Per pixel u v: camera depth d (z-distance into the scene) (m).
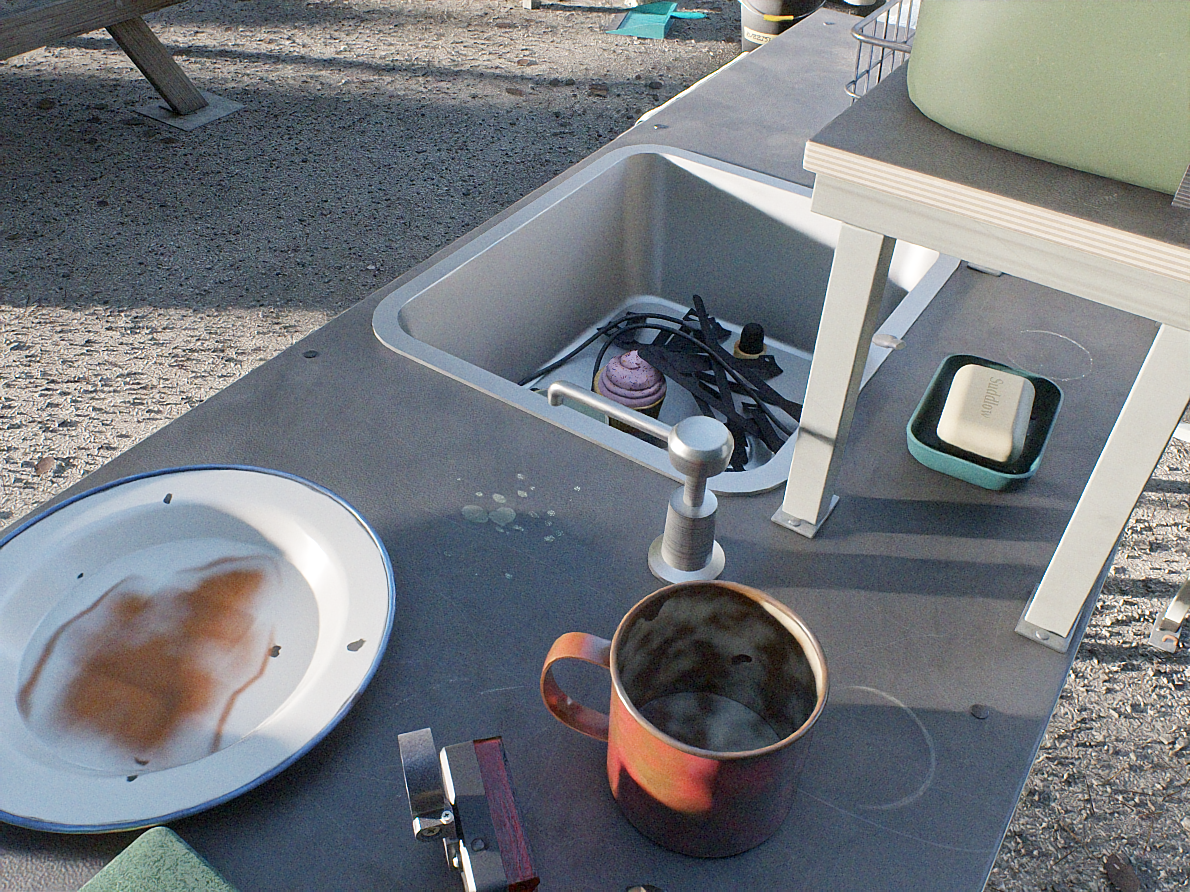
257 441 0.633
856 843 0.444
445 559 0.563
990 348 0.726
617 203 0.949
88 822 0.420
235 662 0.503
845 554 0.573
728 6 3.809
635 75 3.300
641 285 1.018
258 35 3.487
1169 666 1.577
